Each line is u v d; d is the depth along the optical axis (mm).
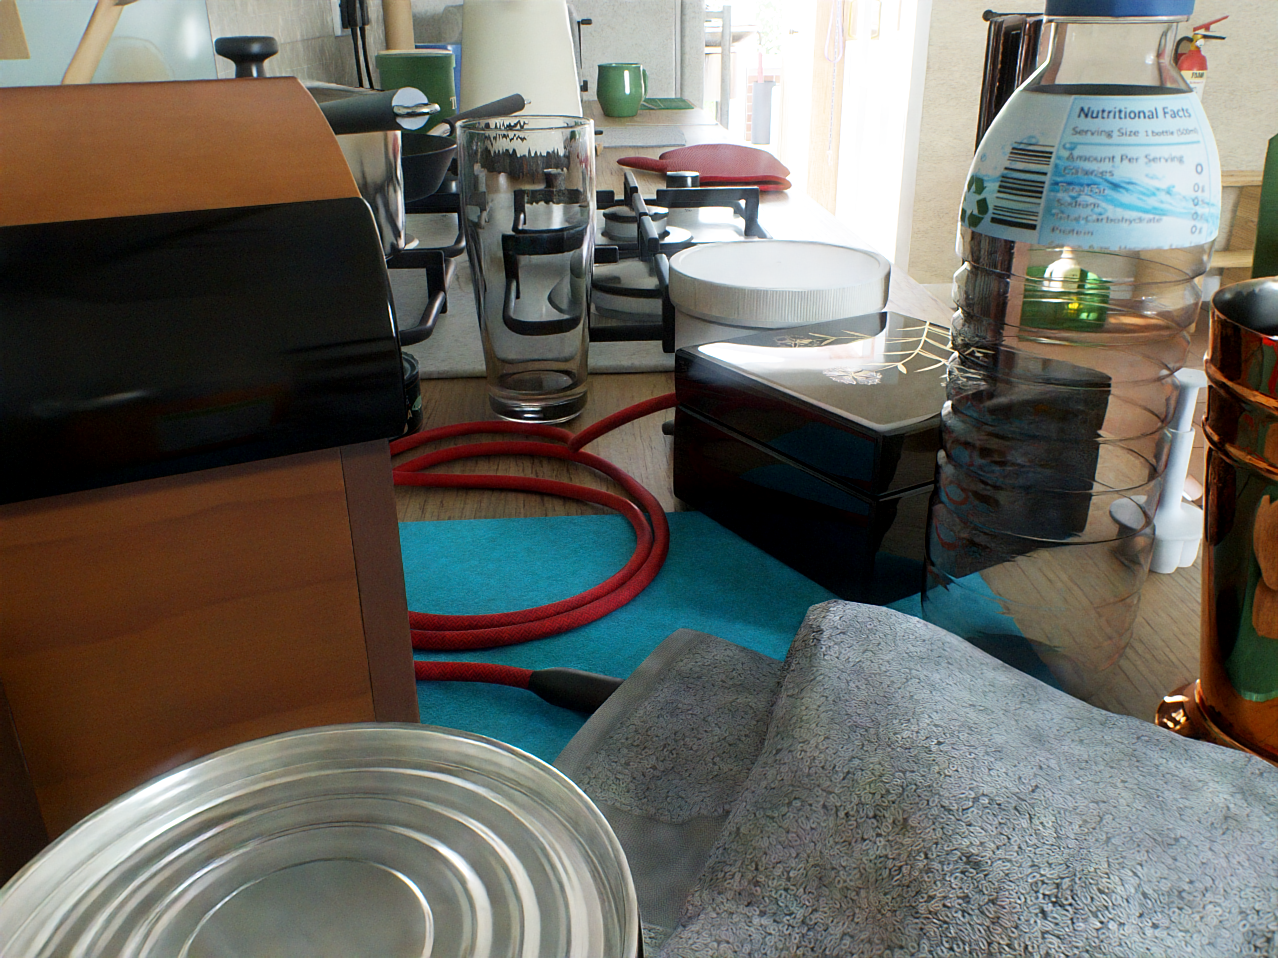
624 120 1925
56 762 232
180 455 214
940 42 3802
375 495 242
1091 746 235
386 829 133
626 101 1956
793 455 388
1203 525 291
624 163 1354
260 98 230
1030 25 430
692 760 286
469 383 615
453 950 117
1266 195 2487
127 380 204
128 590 225
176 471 216
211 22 1081
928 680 249
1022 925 190
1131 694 336
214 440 215
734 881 221
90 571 220
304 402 220
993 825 206
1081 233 257
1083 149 254
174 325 206
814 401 377
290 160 232
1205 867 199
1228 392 260
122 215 212
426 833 133
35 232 201
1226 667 288
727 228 988
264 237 215
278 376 215
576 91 1316
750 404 403
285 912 121
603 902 124
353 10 1661
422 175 869
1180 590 395
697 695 305
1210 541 284
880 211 4170
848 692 247
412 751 148
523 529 437
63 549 217
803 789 228
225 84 227
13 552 213
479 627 362
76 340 199
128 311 203
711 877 224
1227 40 3862
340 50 1700
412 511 462
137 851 130
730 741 288
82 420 202
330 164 234
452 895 124
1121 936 186
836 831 218
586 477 493
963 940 192
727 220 1024
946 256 4116
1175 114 254
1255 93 3944
